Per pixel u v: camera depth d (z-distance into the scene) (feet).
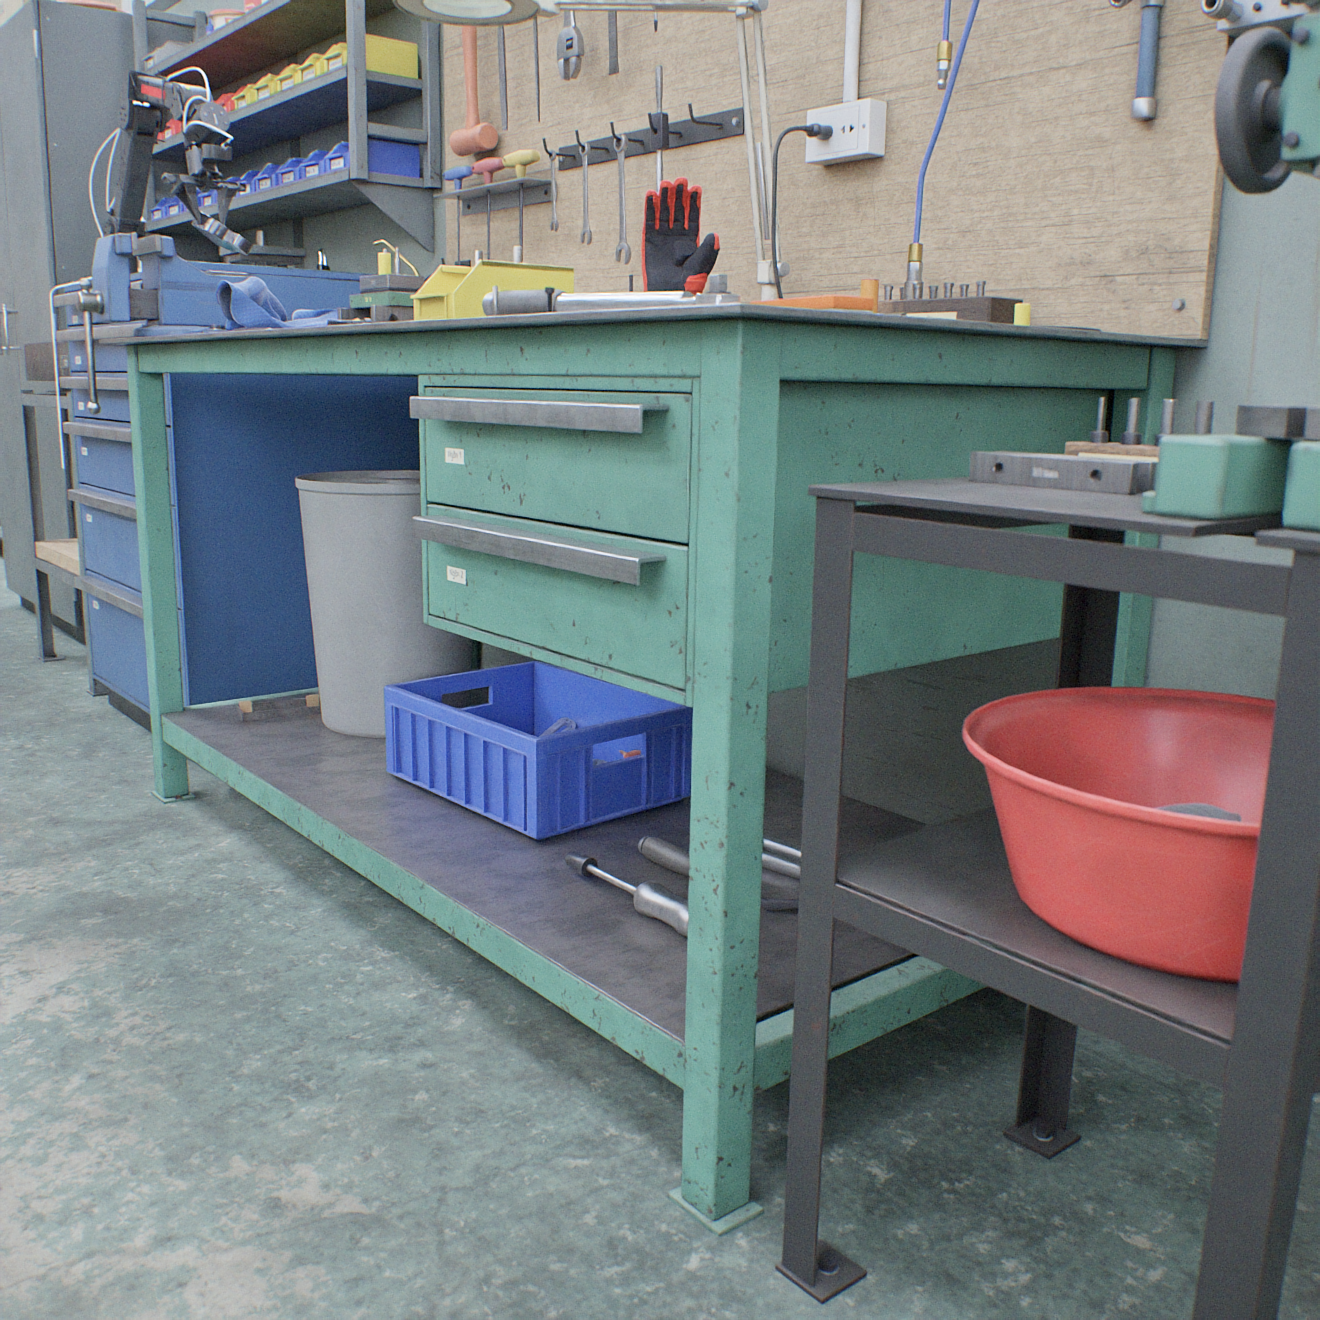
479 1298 3.656
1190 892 2.733
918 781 6.154
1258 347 4.625
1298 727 2.398
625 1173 4.262
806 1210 3.676
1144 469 3.264
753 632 3.636
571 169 7.548
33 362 10.941
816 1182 3.627
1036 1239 3.954
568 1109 4.635
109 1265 3.746
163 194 11.733
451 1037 5.129
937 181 5.532
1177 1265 3.836
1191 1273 3.801
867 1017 4.340
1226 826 2.586
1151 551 2.591
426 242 8.954
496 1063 4.940
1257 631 4.762
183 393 7.950
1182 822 2.623
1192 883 2.721
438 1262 3.804
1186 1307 3.656
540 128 7.738
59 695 10.438
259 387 8.254
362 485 6.938
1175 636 5.024
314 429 8.546
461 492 4.654
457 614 4.785
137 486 7.542
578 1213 4.048
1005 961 3.008
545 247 7.848
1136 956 2.885
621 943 4.720
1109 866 2.825
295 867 6.877
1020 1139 4.457
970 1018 5.361
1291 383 4.549
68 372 10.128
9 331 12.867
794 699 6.752
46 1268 3.722
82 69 11.324
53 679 10.980
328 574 7.170
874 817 6.155
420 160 9.040
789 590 3.944
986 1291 3.719
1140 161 4.798
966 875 3.461
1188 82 4.613
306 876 6.756
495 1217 4.019
